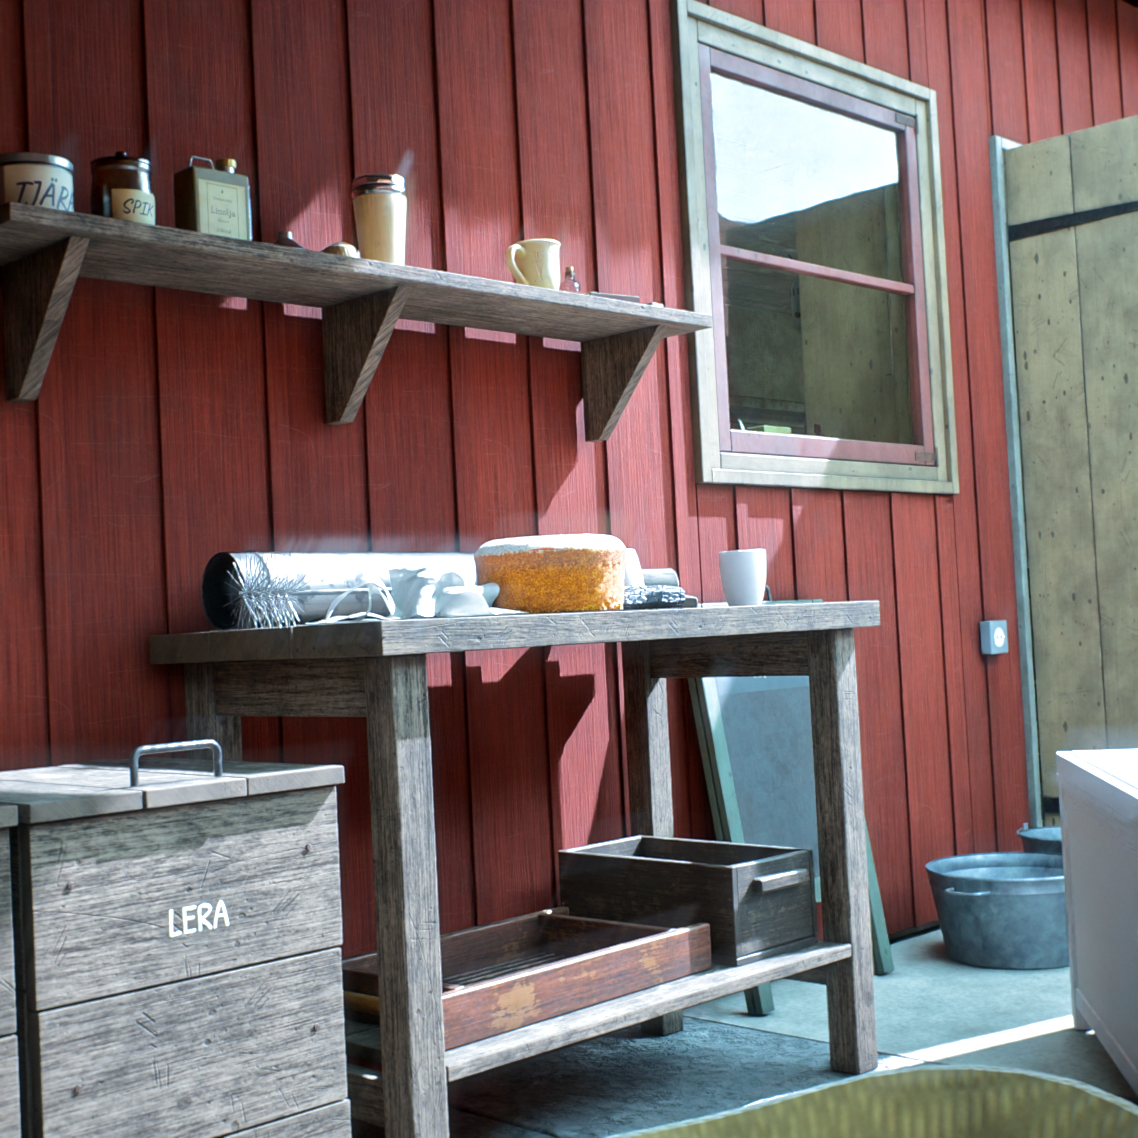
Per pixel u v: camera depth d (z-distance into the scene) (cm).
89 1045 169.2
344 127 272.0
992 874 371.2
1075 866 283.1
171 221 245.9
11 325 223.4
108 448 236.8
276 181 260.3
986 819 404.6
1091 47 471.4
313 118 267.5
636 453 319.5
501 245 296.5
